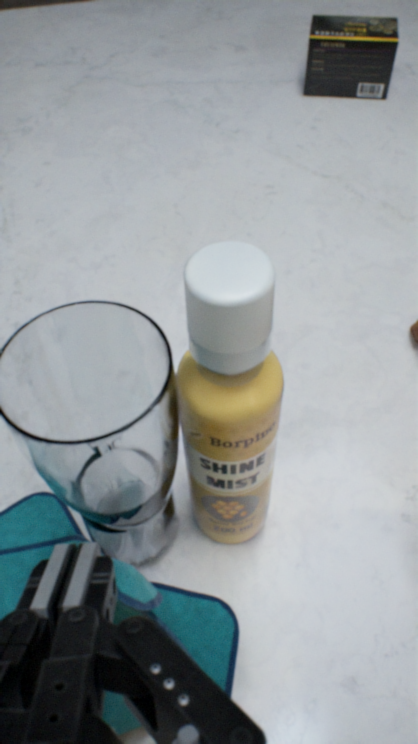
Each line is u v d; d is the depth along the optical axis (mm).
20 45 782
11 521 365
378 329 455
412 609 327
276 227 534
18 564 347
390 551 348
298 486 376
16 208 564
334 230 529
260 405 241
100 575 203
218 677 307
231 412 239
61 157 615
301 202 555
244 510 314
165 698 148
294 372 432
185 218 546
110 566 208
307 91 670
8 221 552
